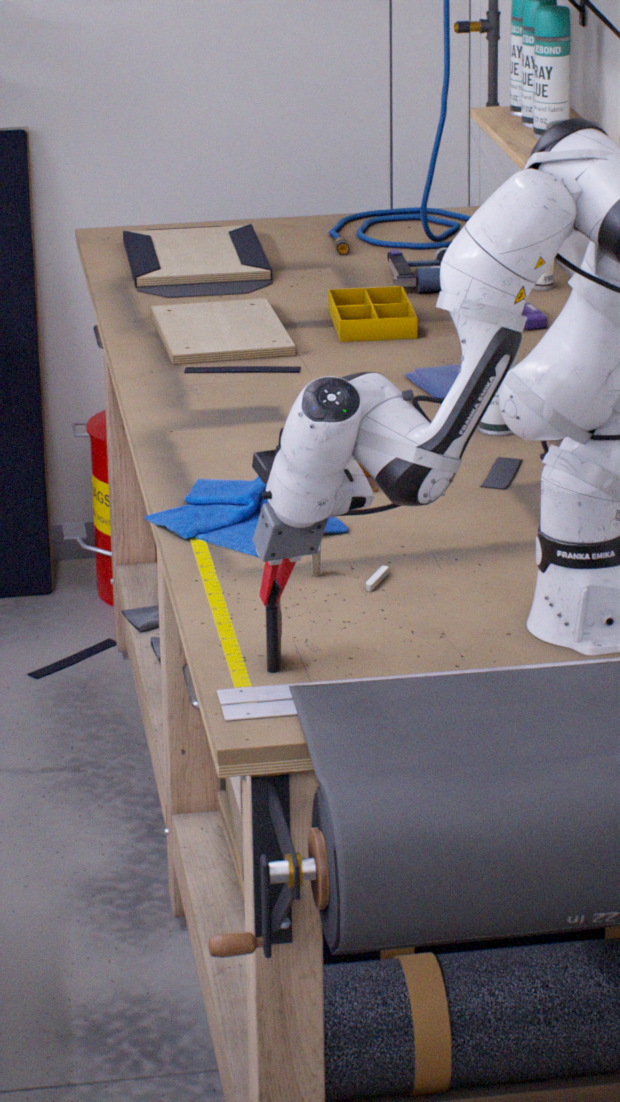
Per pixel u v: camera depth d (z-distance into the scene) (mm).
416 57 5901
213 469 4112
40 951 4491
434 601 3606
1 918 4598
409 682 3350
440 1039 3631
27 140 5808
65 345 5990
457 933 3049
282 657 3442
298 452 3145
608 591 3434
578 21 4940
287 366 4583
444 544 3801
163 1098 4072
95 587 5988
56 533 6122
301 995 3365
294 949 3343
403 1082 3652
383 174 5975
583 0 4539
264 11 5820
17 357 5854
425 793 3052
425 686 3337
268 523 3253
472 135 5945
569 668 3380
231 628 3532
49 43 5772
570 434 3353
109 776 5101
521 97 4946
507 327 3123
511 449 4172
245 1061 3807
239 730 3241
